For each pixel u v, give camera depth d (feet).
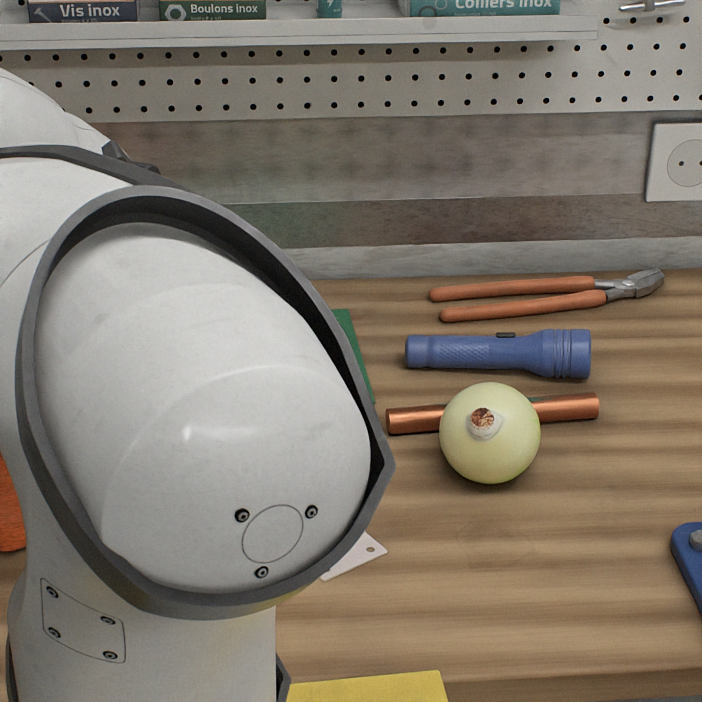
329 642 2.962
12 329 1.480
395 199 4.422
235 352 1.333
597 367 4.028
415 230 4.482
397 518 3.362
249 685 1.783
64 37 3.669
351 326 4.220
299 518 1.344
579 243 4.561
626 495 3.456
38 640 1.667
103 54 4.026
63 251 1.505
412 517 3.366
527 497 3.445
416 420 3.664
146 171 1.716
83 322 1.399
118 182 1.676
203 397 1.295
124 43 3.692
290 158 4.321
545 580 3.155
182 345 1.337
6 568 3.177
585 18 3.771
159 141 4.255
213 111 4.142
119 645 1.590
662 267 4.634
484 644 2.961
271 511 1.320
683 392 3.906
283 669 2.001
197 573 1.329
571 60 4.163
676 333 4.218
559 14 3.938
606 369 4.018
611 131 4.373
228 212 1.521
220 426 1.293
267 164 4.325
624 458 3.604
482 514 3.379
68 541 1.407
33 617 1.633
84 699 1.695
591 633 2.995
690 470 3.557
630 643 2.967
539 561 3.217
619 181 4.462
